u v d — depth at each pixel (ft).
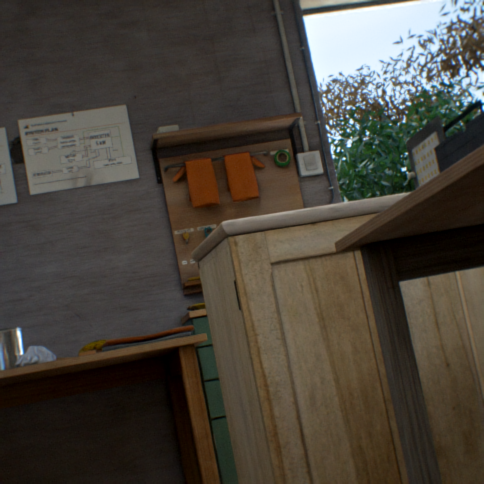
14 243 11.897
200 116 12.443
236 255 7.295
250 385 7.396
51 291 11.867
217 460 10.862
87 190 12.111
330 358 7.335
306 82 12.700
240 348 7.529
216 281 8.005
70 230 12.007
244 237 7.329
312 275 7.411
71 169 12.108
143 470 11.697
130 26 12.499
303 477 7.126
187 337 9.538
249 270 7.296
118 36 12.459
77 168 12.120
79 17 12.431
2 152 12.027
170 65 12.490
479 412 7.493
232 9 12.717
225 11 12.700
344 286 7.446
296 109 12.557
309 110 12.647
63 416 11.670
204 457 9.505
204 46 12.587
